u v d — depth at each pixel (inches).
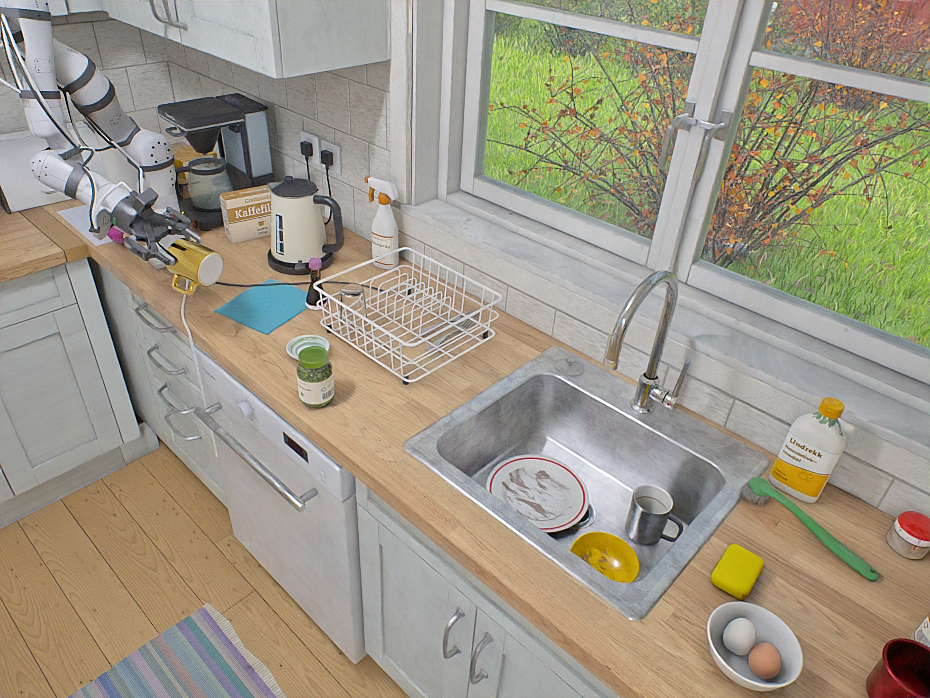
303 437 55.97
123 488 93.16
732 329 55.46
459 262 70.51
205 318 64.42
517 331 65.37
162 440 92.59
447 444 53.75
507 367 60.54
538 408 61.88
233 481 73.82
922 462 45.48
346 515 56.70
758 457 52.51
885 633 40.66
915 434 45.80
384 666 67.28
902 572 44.40
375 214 77.21
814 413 46.59
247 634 76.63
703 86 50.57
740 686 37.50
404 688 65.84
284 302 67.34
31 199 81.23
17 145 81.47
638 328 57.47
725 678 37.83
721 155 52.73
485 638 49.23
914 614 41.84
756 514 47.85
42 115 54.34
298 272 71.69
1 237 75.46
